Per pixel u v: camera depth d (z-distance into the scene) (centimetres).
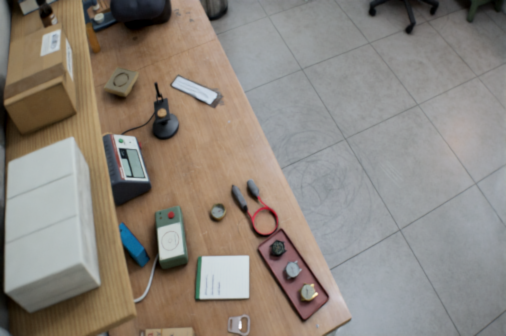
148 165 127.1
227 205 118.0
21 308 52.6
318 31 295.6
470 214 209.0
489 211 209.1
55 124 71.3
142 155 129.3
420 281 191.2
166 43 159.1
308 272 105.5
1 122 70.8
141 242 112.7
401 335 178.0
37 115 68.7
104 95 145.2
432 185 220.2
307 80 268.3
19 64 69.8
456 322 178.9
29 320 51.7
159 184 123.0
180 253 105.0
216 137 131.8
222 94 142.1
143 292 104.7
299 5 314.3
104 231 59.0
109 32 165.8
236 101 139.9
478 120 244.1
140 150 126.7
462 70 268.8
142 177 118.6
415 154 232.2
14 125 71.9
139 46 159.2
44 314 52.2
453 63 272.9
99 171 65.0
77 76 78.0
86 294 53.7
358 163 230.7
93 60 156.5
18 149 68.6
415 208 213.1
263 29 299.5
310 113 252.6
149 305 102.8
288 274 103.4
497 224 204.6
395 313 183.7
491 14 303.7
